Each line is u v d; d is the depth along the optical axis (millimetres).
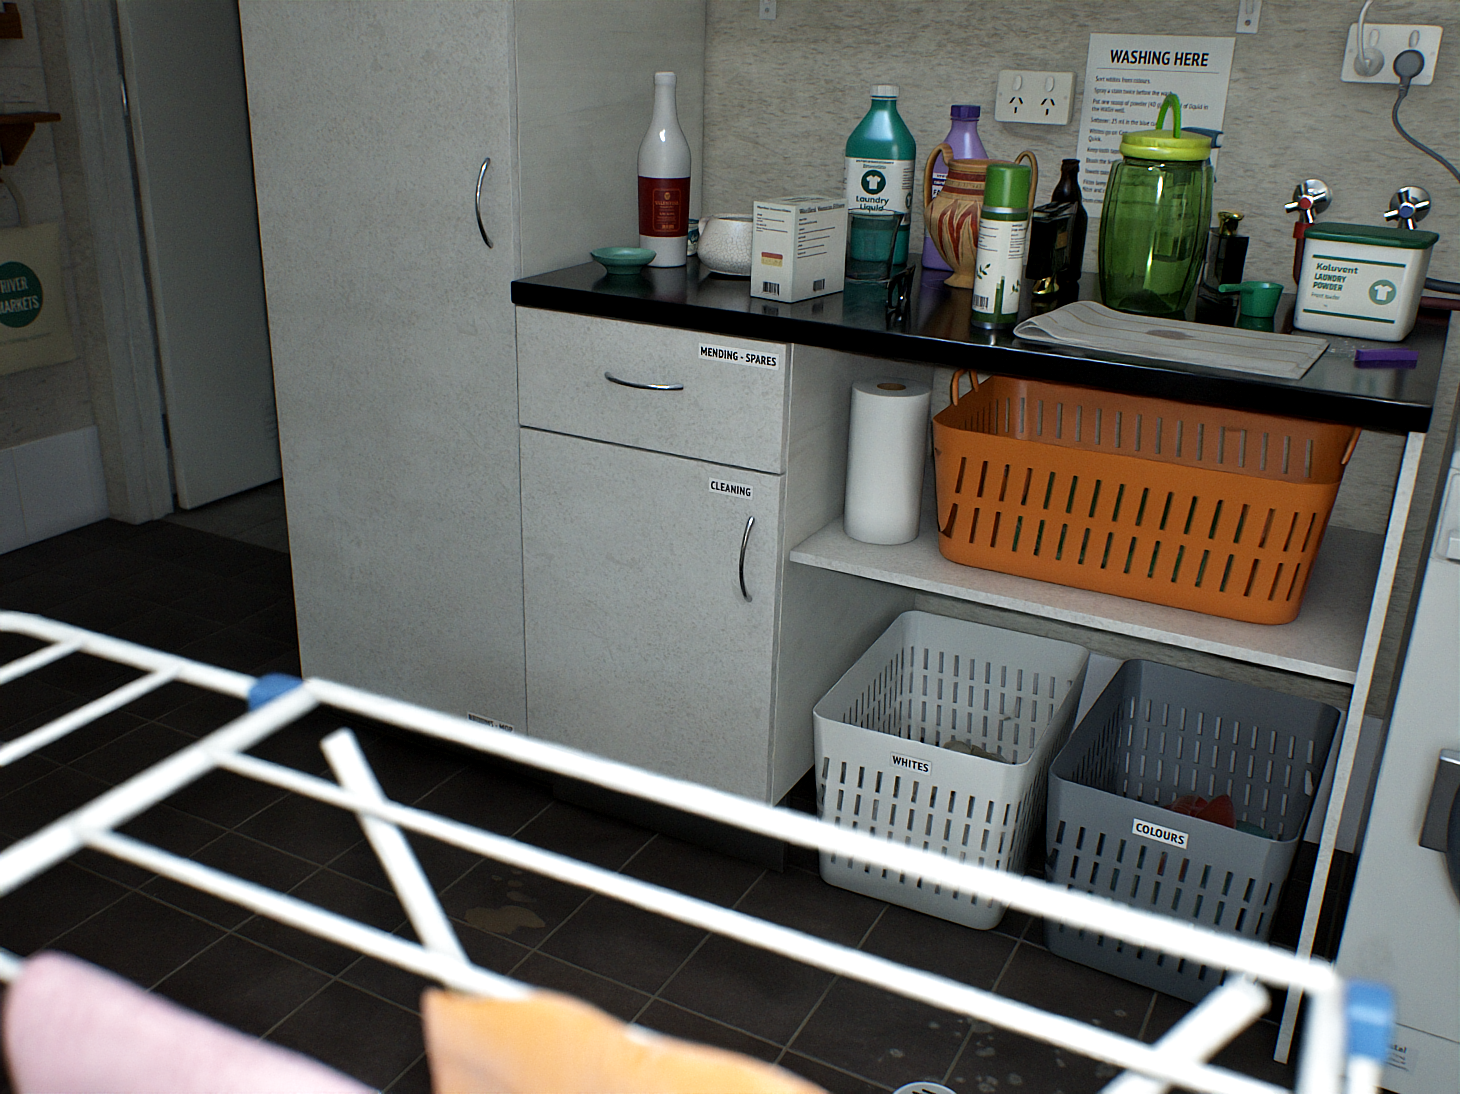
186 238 3431
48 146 3224
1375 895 1663
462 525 2217
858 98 2272
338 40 2037
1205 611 1761
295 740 2518
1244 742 2187
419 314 2124
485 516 2188
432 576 2285
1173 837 1818
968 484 1844
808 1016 1860
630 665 2094
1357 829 2242
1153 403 2042
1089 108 2101
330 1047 1780
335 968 1926
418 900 765
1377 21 1889
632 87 2194
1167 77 2036
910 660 2545
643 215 2092
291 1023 1820
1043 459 1779
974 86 2176
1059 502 1793
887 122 2120
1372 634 1577
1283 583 1704
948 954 1990
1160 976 1910
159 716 2589
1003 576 1870
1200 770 2234
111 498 3541
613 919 2046
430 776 2413
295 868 2146
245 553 3364
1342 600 1823
